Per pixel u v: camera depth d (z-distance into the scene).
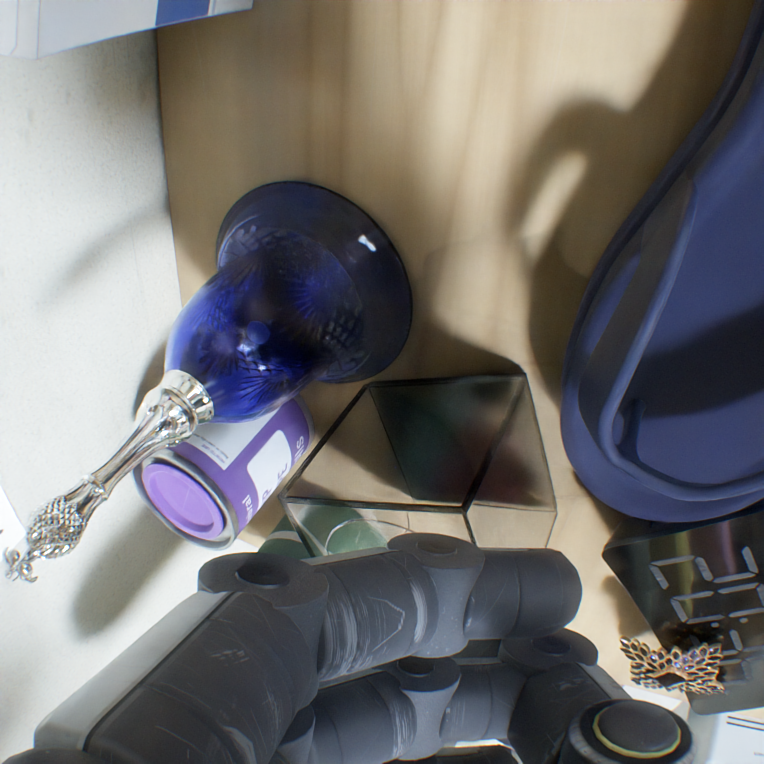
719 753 0.969
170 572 0.395
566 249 0.217
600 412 0.158
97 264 0.261
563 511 0.287
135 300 0.293
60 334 0.252
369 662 0.112
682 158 0.163
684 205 0.139
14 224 0.209
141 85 0.244
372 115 0.220
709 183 0.146
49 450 0.264
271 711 0.078
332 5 0.199
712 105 0.155
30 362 0.240
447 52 0.194
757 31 0.129
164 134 0.264
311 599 0.101
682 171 0.164
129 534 0.341
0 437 0.233
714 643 0.241
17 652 0.266
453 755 0.144
